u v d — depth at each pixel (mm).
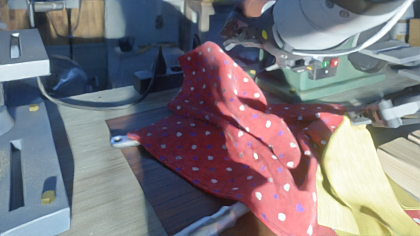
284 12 329
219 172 505
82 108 701
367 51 790
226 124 581
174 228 404
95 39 2650
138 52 2329
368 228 410
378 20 261
